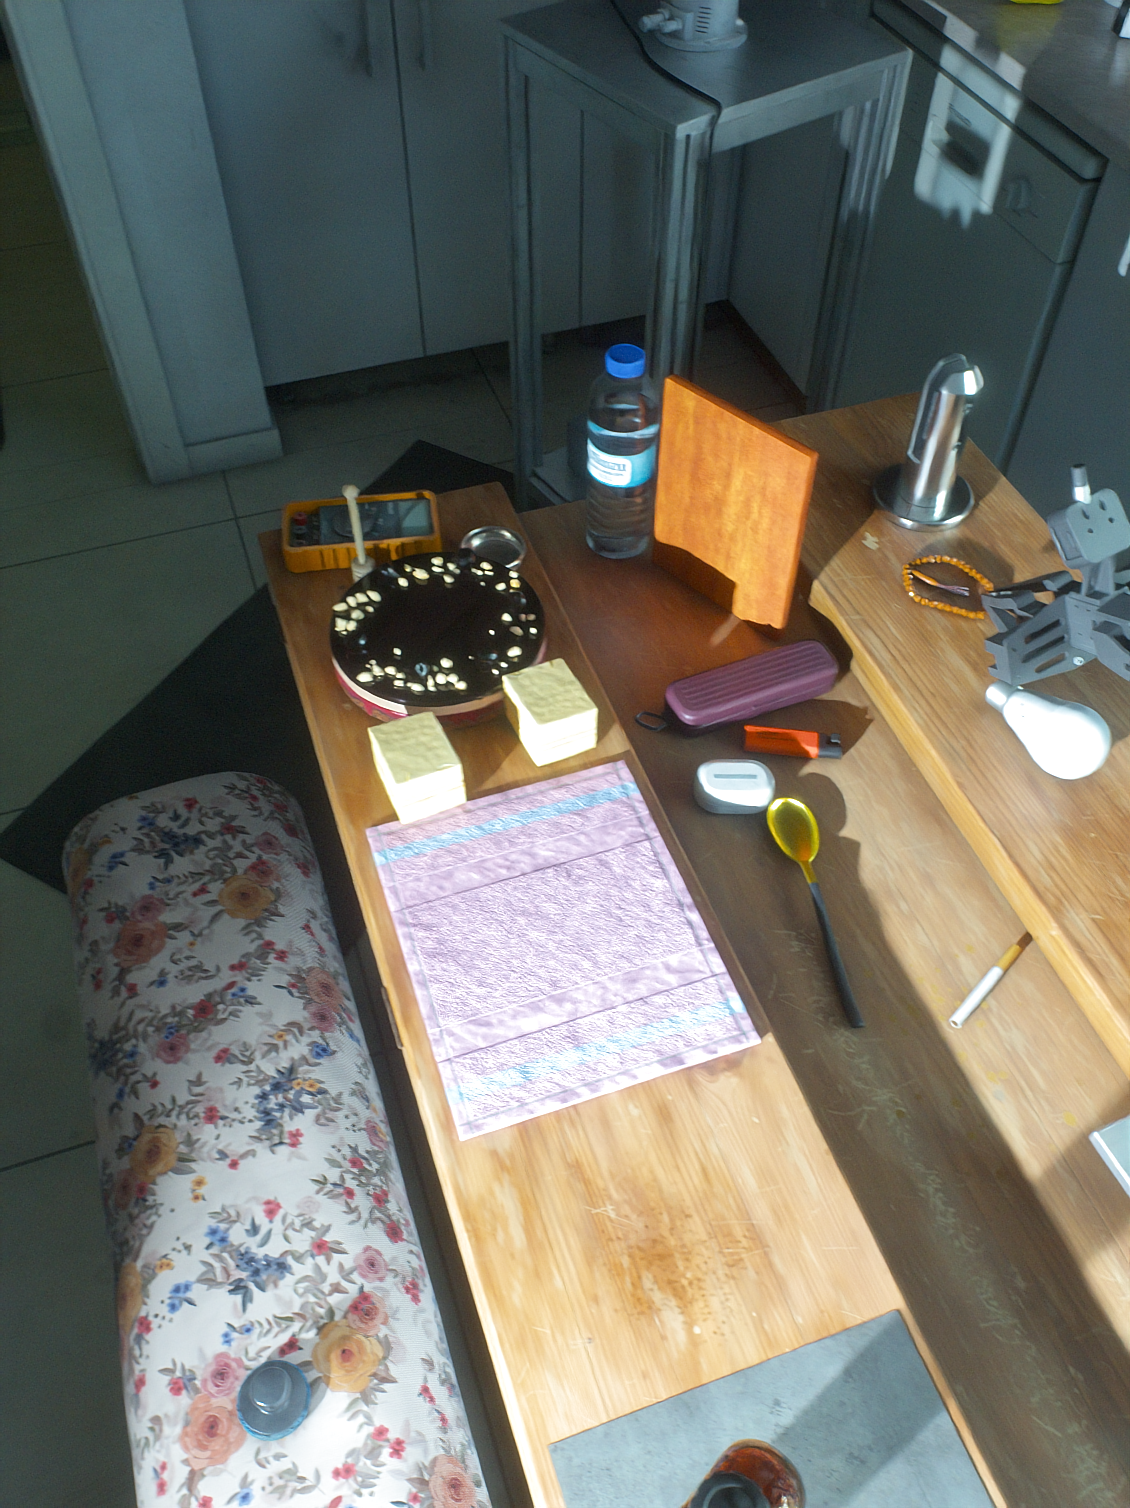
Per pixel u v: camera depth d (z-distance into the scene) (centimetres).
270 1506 102.3
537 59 175.3
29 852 197.6
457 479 257.0
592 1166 80.4
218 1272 114.1
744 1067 84.8
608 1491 68.8
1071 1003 91.9
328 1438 105.6
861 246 193.6
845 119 220.5
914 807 103.3
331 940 145.3
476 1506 107.9
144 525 248.0
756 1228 78.0
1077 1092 87.5
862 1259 76.8
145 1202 119.8
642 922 91.5
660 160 162.9
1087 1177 83.7
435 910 92.1
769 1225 78.1
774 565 109.7
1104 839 97.0
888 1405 71.6
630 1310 74.9
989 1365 76.3
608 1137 81.6
